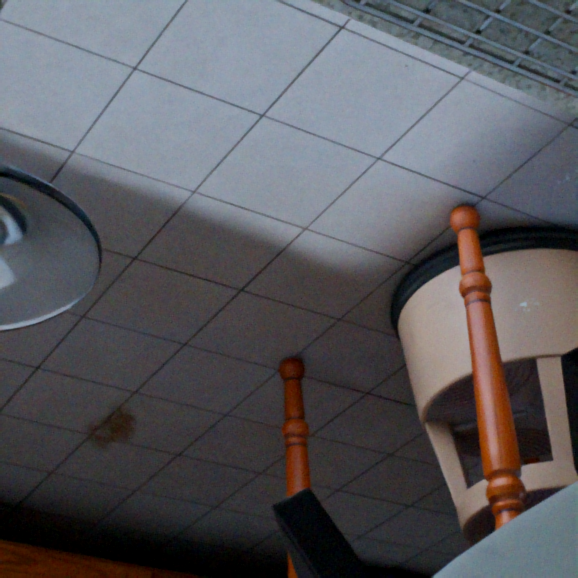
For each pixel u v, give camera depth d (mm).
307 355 2425
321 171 1969
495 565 99
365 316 2321
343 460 2807
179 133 1878
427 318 2137
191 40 1721
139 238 2088
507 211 2079
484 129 1906
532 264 2075
